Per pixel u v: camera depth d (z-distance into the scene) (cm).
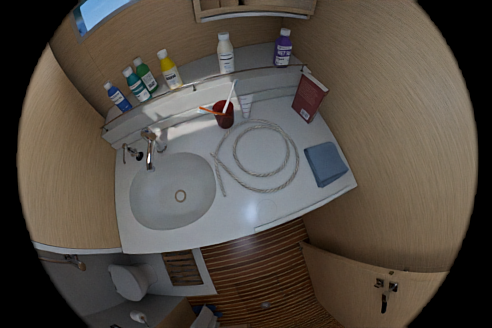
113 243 33.3
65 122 19.6
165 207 57.3
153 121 52.3
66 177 19.5
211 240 41.1
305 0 26.3
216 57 58.2
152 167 40.7
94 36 16.0
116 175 49.0
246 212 44.8
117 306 36.3
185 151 53.2
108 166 45.7
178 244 40.0
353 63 32.4
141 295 55.0
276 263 107.6
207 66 55.0
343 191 45.2
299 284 97.0
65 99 17.5
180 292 91.5
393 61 17.6
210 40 52.6
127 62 38.7
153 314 47.1
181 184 61.7
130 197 46.5
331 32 32.9
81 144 29.4
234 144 52.9
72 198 20.5
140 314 34.1
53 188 12.1
